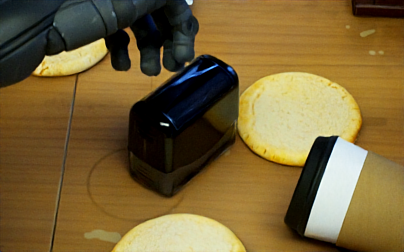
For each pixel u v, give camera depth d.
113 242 0.663
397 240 0.627
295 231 0.676
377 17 0.837
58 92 0.758
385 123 0.751
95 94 0.759
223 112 0.689
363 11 0.831
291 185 0.704
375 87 0.777
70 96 0.756
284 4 0.843
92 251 0.657
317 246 0.668
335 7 0.843
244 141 0.728
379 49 0.809
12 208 0.679
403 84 0.781
